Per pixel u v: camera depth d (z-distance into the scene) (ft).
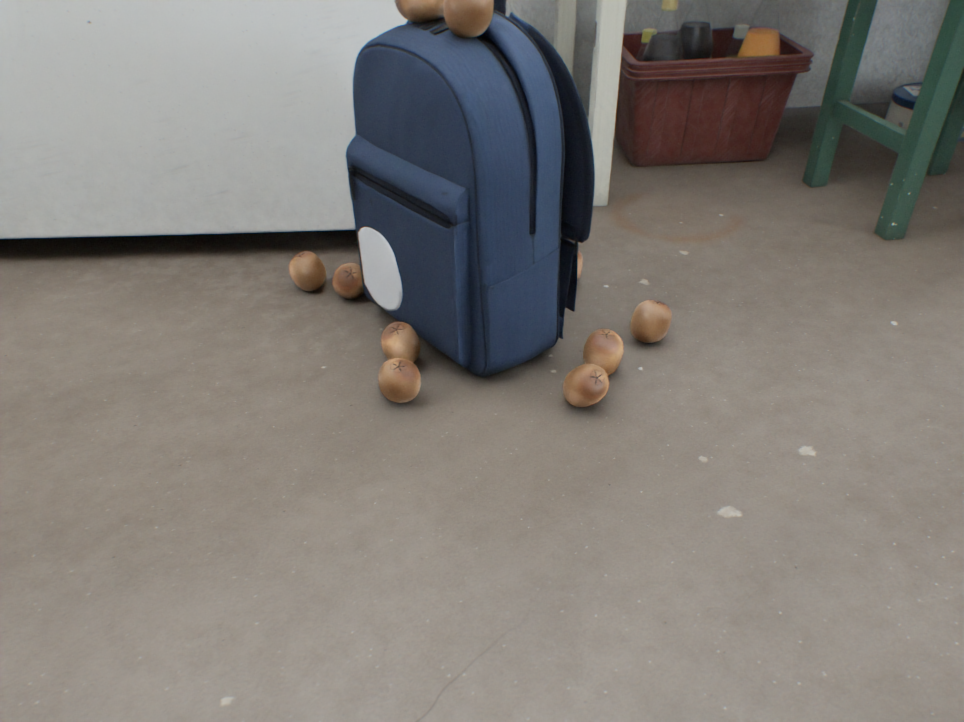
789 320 3.803
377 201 3.355
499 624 2.374
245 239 4.608
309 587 2.499
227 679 2.246
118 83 3.847
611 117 4.656
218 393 3.357
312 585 2.505
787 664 2.269
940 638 2.347
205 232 4.301
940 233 4.558
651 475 2.906
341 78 3.894
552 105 2.930
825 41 6.286
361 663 2.275
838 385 3.364
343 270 3.870
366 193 3.407
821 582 2.506
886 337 3.670
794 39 6.257
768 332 3.716
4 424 3.206
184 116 3.950
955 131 5.114
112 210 4.199
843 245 4.458
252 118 3.974
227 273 4.258
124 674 2.270
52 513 2.793
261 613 2.423
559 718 2.134
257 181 4.158
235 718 2.152
